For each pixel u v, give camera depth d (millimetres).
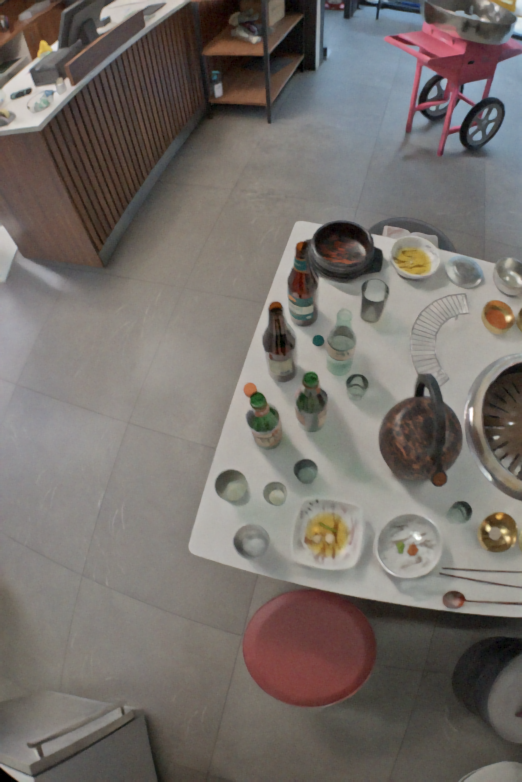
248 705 1313
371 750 1238
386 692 1352
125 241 2163
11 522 1540
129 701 1273
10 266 2095
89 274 2074
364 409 1041
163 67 1949
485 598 862
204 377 1858
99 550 1534
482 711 1049
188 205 2269
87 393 1808
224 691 1333
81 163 1635
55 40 2472
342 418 1030
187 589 1499
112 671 1323
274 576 879
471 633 1449
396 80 2903
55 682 1260
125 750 981
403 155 2487
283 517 933
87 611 1421
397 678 1377
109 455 1700
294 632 1058
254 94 2502
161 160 2332
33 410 1761
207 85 2385
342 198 2305
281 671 1009
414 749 1237
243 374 1068
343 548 899
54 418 1752
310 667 1017
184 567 1534
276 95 2511
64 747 679
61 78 1376
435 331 1132
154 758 1164
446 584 877
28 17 2136
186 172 2387
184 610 1463
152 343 1918
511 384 1112
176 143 2432
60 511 1585
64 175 1551
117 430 1746
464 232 2238
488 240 2224
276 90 2524
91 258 2028
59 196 1630
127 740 1026
